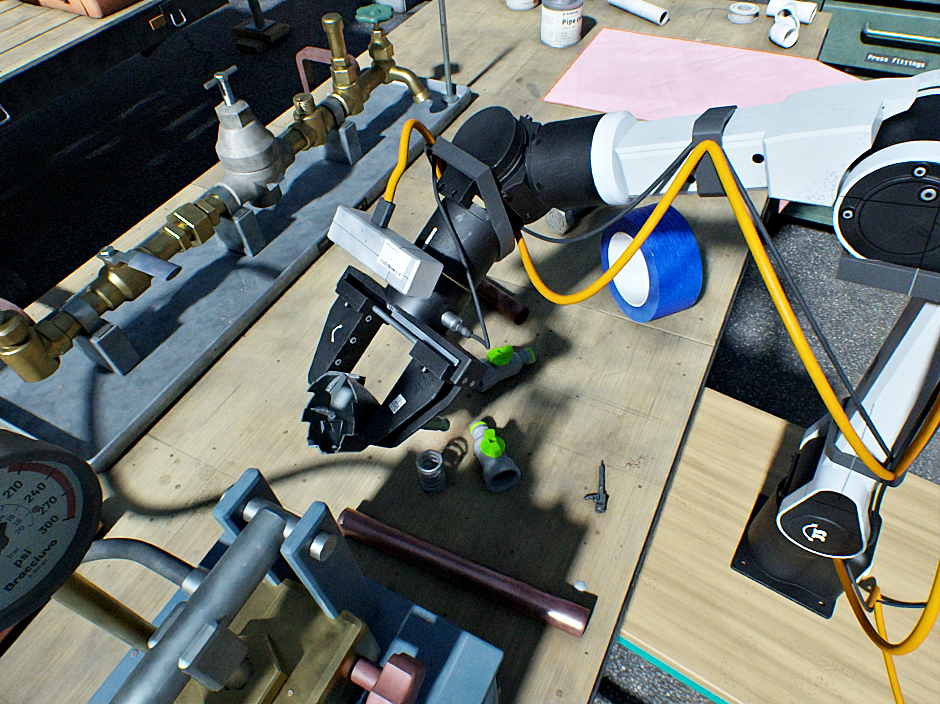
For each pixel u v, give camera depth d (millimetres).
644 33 1152
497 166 416
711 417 696
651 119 955
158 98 2928
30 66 1787
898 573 575
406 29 1221
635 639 552
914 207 282
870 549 506
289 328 708
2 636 488
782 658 534
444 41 946
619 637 574
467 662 334
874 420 401
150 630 302
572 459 578
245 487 263
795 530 490
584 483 562
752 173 338
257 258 785
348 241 417
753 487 639
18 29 1967
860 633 544
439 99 1025
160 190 2428
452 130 967
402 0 3373
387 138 954
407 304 442
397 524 546
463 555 524
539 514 544
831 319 1809
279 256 785
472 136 438
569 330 683
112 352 646
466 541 532
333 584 285
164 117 2805
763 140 319
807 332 1781
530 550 524
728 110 347
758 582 575
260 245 791
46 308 752
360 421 447
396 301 444
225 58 3172
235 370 671
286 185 887
